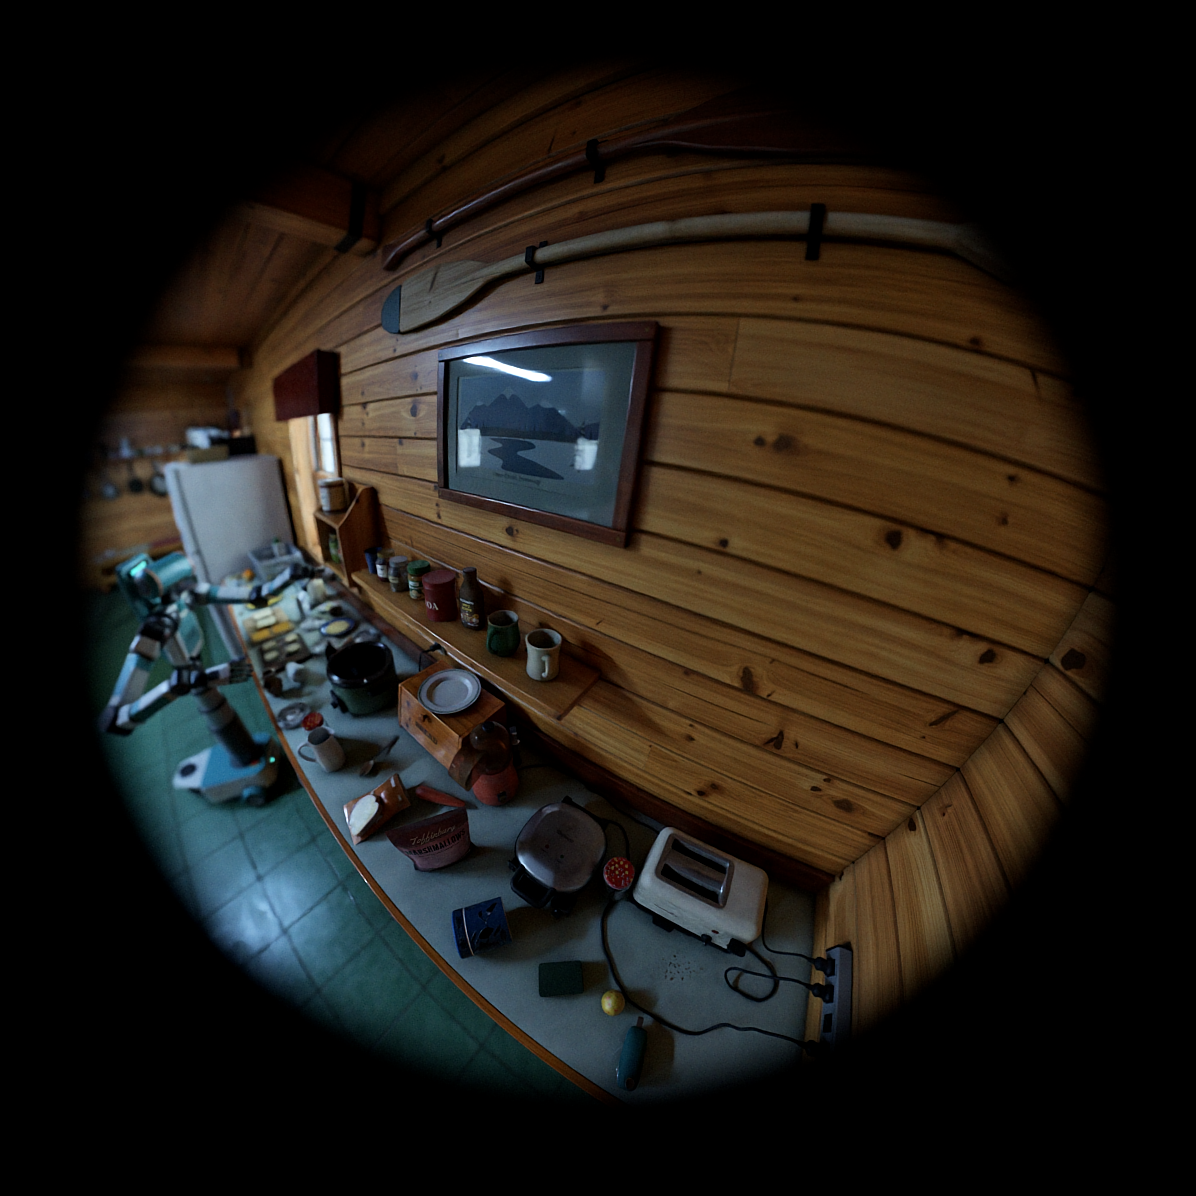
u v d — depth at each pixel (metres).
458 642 0.786
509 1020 0.373
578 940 0.530
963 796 0.354
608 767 0.877
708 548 0.545
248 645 1.163
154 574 0.731
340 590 1.677
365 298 0.831
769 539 0.483
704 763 0.691
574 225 0.452
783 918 0.567
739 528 0.504
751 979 0.451
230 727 1.104
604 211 0.418
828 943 0.461
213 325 1.298
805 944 0.504
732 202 0.329
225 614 1.704
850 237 0.279
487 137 0.433
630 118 0.326
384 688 0.994
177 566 0.834
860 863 0.525
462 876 0.623
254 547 1.806
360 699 0.959
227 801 1.092
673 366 0.470
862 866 0.513
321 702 1.006
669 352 0.465
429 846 0.566
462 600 0.814
